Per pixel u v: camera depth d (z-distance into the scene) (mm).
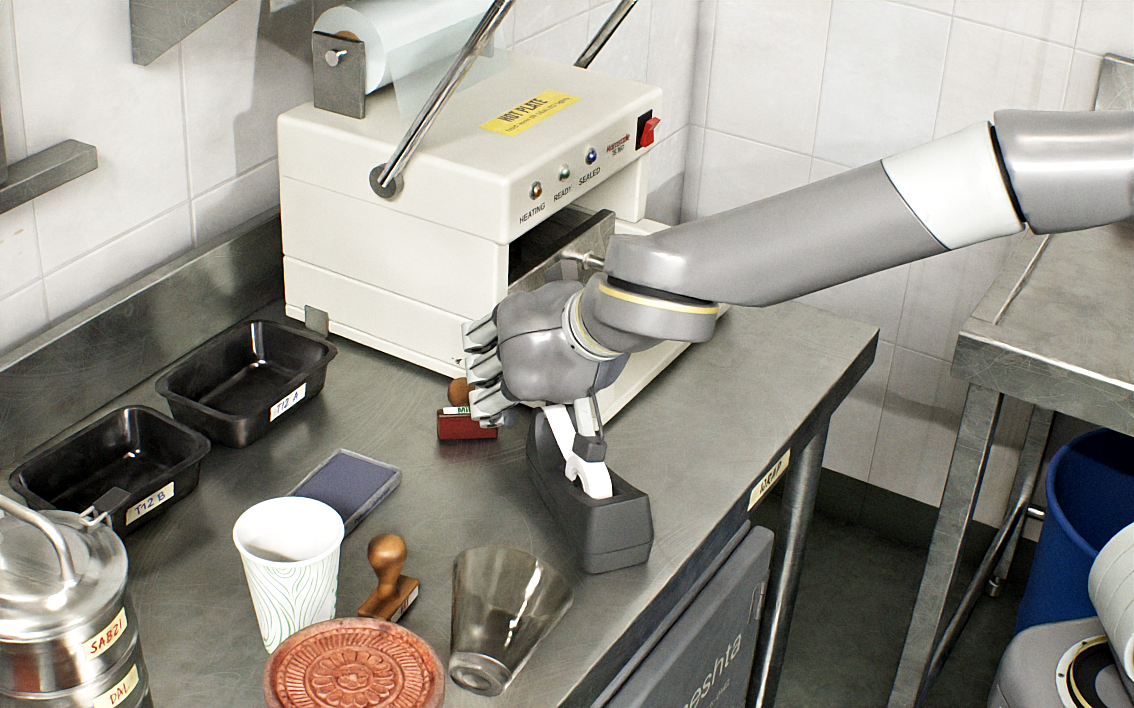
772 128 2343
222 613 1071
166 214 1357
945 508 1629
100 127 1239
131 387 1334
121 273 1326
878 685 2234
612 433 1315
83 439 1188
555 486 1178
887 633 2346
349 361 1400
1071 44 2006
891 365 2422
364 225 1342
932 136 2197
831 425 2542
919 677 1758
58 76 1172
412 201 1295
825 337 1489
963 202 893
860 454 2536
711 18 2310
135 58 1240
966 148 893
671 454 1290
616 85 1448
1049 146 867
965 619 2073
